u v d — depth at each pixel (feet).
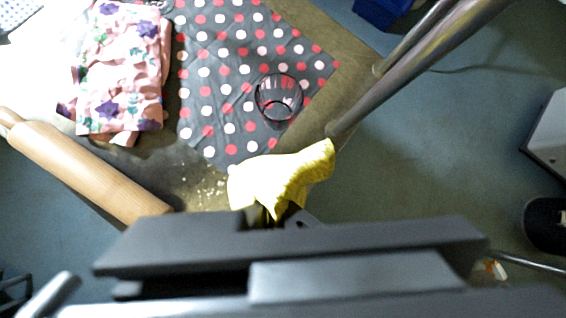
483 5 0.390
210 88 1.267
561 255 4.198
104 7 1.166
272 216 0.290
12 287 3.454
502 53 5.239
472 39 5.206
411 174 4.491
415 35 1.058
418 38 1.065
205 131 1.225
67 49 1.214
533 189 4.744
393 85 0.682
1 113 1.011
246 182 0.488
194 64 1.279
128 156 1.165
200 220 0.174
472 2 0.402
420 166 4.540
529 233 4.466
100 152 1.153
